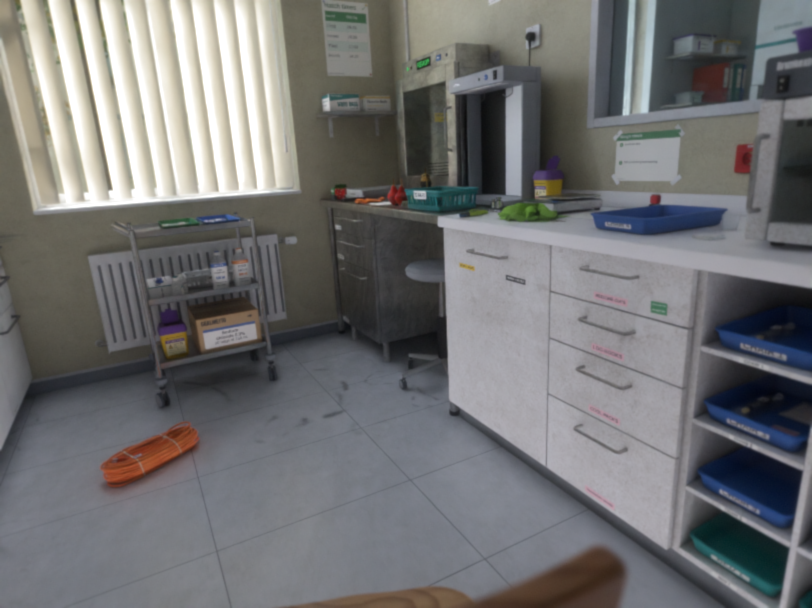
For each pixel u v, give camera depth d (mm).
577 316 1489
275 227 3227
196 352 2709
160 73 2854
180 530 1683
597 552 338
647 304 1274
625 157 1933
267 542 1607
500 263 1764
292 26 3026
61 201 2856
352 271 3069
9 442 2309
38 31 2540
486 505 1720
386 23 3283
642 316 1300
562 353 1571
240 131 3072
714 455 1325
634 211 1552
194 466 2042
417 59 2714
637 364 1332
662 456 1313
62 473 2044
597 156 2046
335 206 3085
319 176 3290
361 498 1792
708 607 1298
